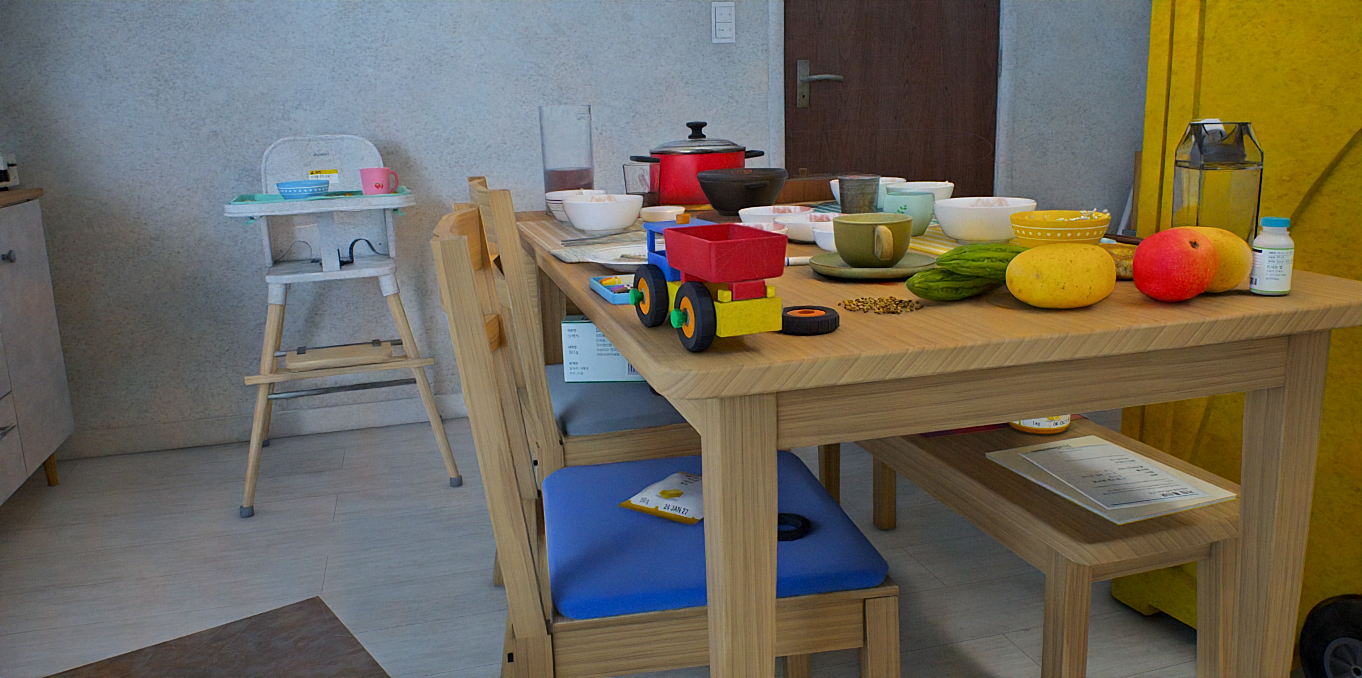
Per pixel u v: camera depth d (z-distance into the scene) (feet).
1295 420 3.432
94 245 9.233
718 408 2.852
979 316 3.122
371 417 10.195
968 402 3.080
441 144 9.877
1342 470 4.844
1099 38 11.565
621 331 3.103
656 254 3.130
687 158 6.479
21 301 7.925
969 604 6.250
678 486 4.054
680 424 5.475
